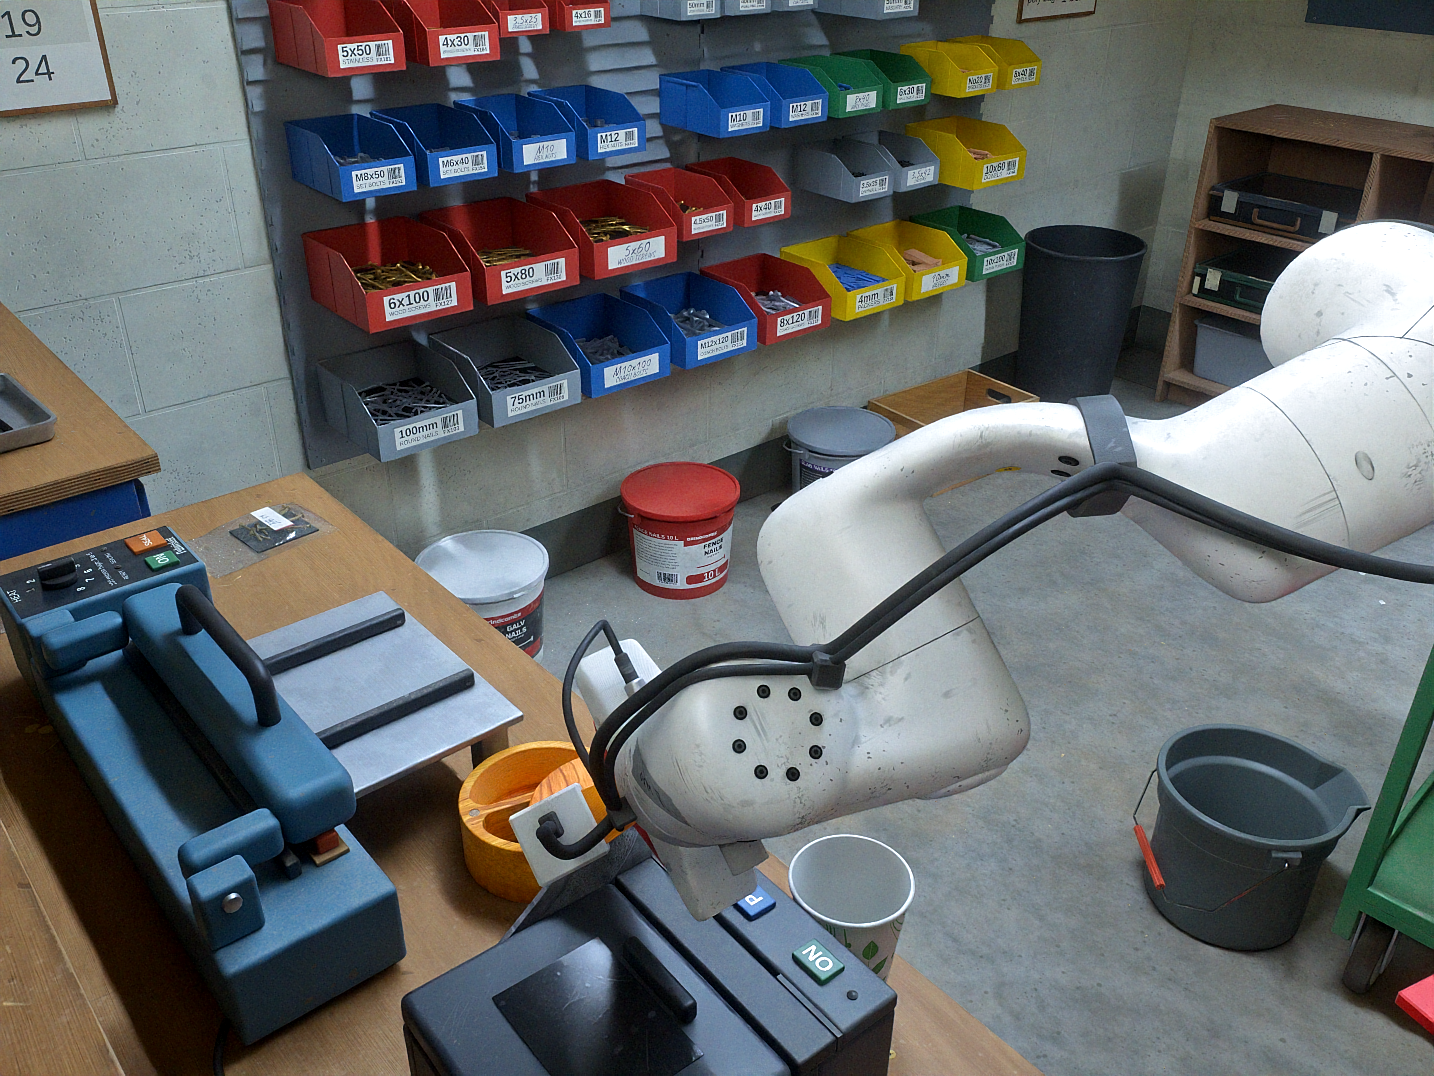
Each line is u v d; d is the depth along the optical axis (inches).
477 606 98.48
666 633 110.66
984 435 18.98
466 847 35.77
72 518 55.68
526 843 22.31
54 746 41.32
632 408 117.36
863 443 124.15
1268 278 145.00
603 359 102.14
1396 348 18.40
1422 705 64.90
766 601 115.51
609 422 116.12
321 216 89.03
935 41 123.68
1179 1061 71.79
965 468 19.63
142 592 39.99
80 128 77.67
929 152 119.51
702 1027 25.67
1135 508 19.70
